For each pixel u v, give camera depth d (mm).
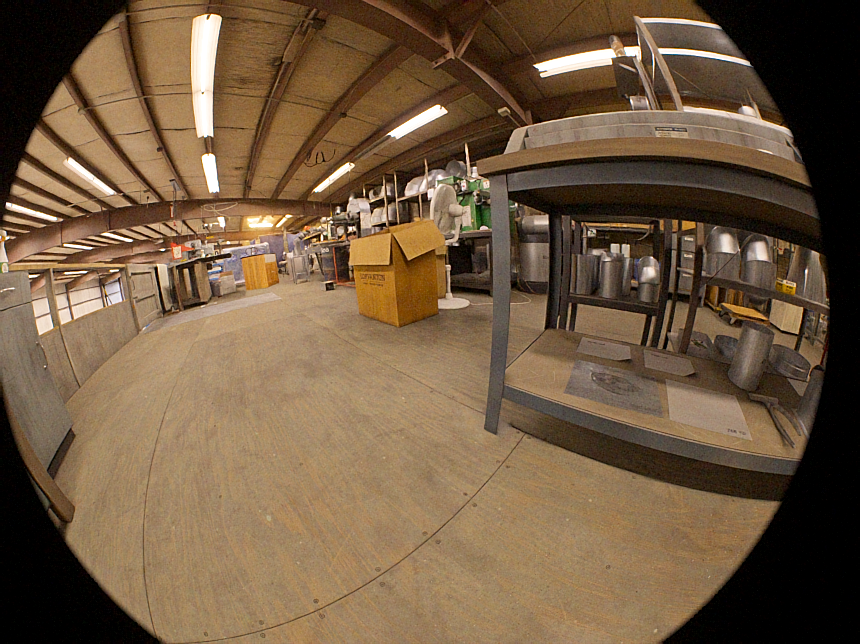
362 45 1437
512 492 458
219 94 1466
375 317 2028
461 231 2758
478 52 1419
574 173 364
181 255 4075
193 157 2799
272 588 201
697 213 396
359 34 1266
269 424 754
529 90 1994
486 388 944
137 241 6885
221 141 2666
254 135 2889
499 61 1617
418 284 1865
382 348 1441
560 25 827
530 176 438
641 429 331
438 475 551
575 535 287
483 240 4536
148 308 2424
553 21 809
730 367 301
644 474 349
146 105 927
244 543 289
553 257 928
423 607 205
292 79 1788
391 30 898
